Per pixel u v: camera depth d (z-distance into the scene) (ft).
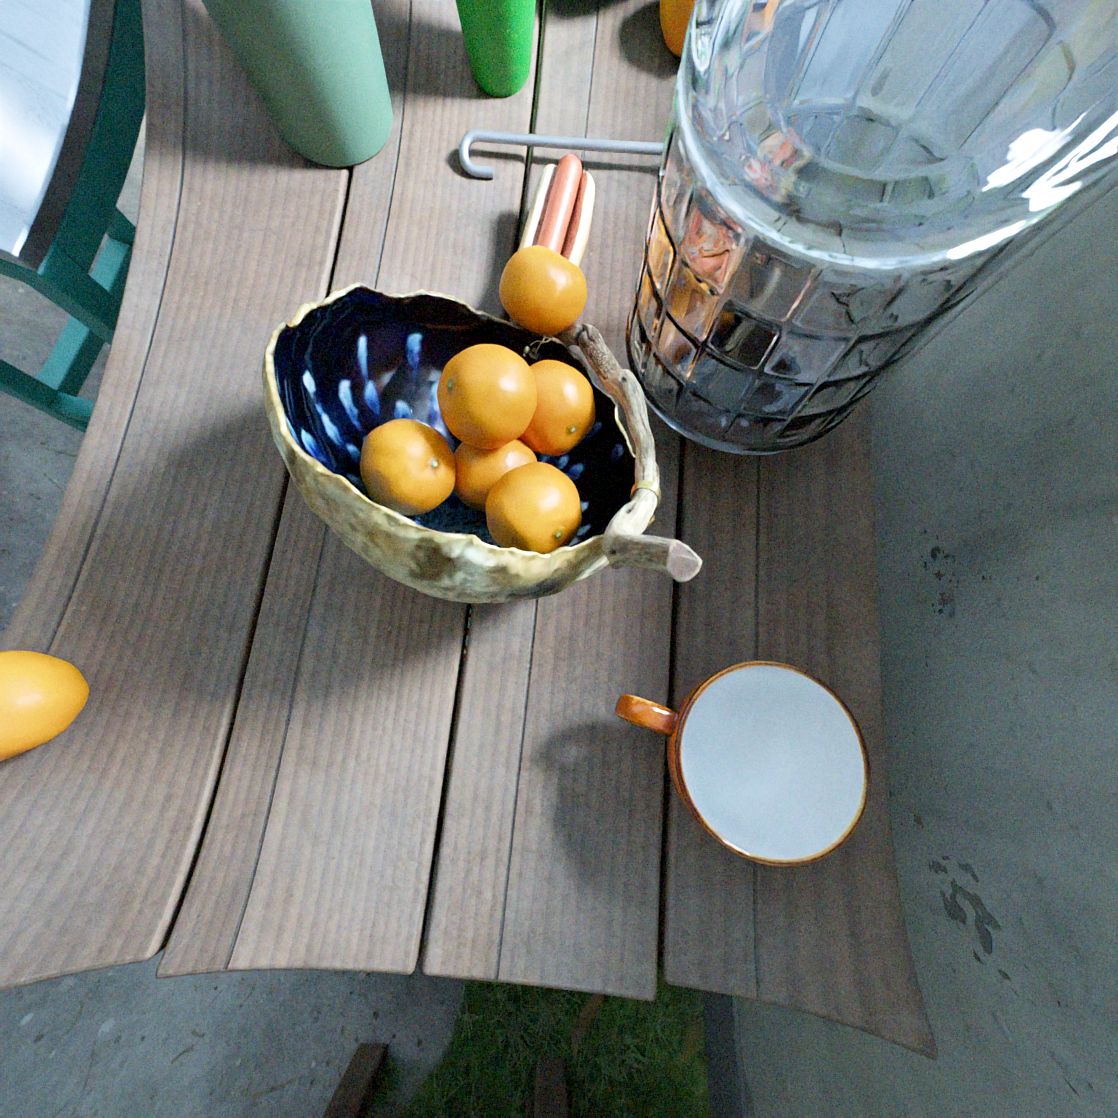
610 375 1.244
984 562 1.492
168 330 1.536
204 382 1.503
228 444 1.463
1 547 3.954
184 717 1.306
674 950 1.210
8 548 3.953
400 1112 3.272
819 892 1.240
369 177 1.661
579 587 1.388
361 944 1.205
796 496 1.451
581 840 1.256
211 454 1.456
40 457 4.104
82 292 2.155
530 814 1.267
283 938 1.207
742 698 1.287
